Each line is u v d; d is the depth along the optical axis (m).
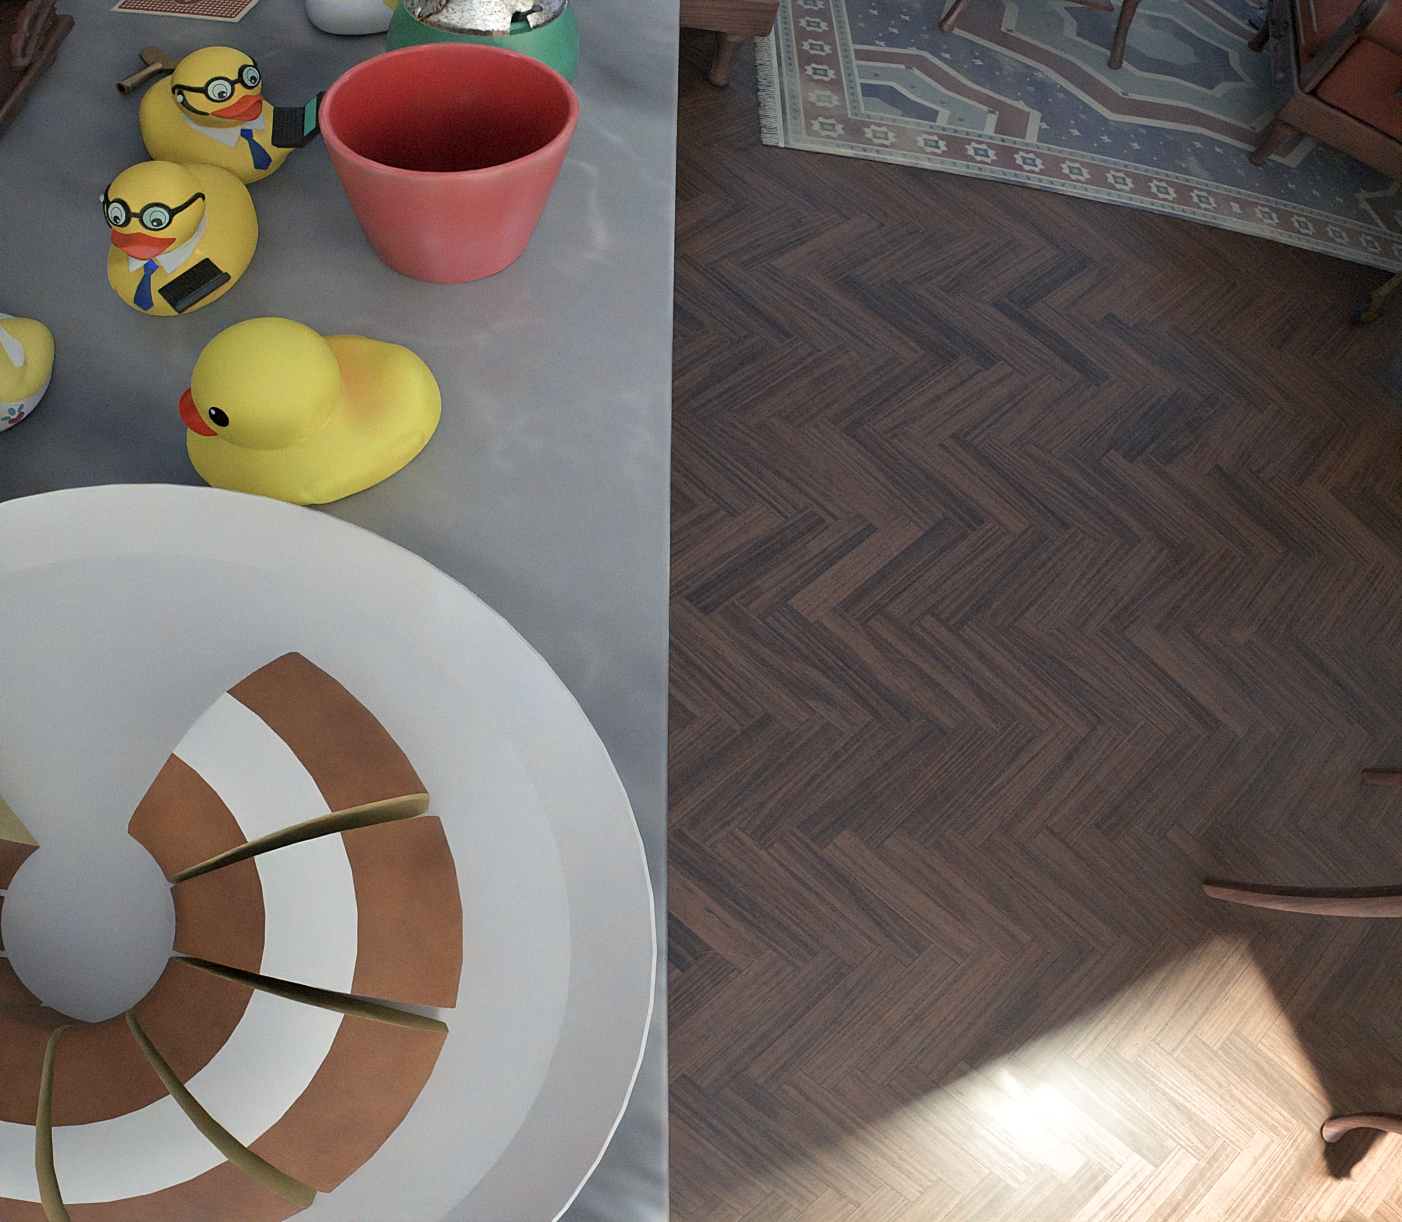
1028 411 1.688
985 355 1.721
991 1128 1.217
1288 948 1.389
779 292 1.693
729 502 1.512
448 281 0.475
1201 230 1.998
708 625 1.429
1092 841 1.403
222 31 0.532
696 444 1.542
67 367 0.426
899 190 1.856
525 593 0.424
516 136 0.463
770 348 1.640
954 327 1.734
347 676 0.299
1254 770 1.497
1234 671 1.561
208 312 0.450
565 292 0.489
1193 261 1.947
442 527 0.429
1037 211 1.909
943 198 1.870
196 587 0.301
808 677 1.425
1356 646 1.632
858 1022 1.248
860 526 1.536
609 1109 0.254
